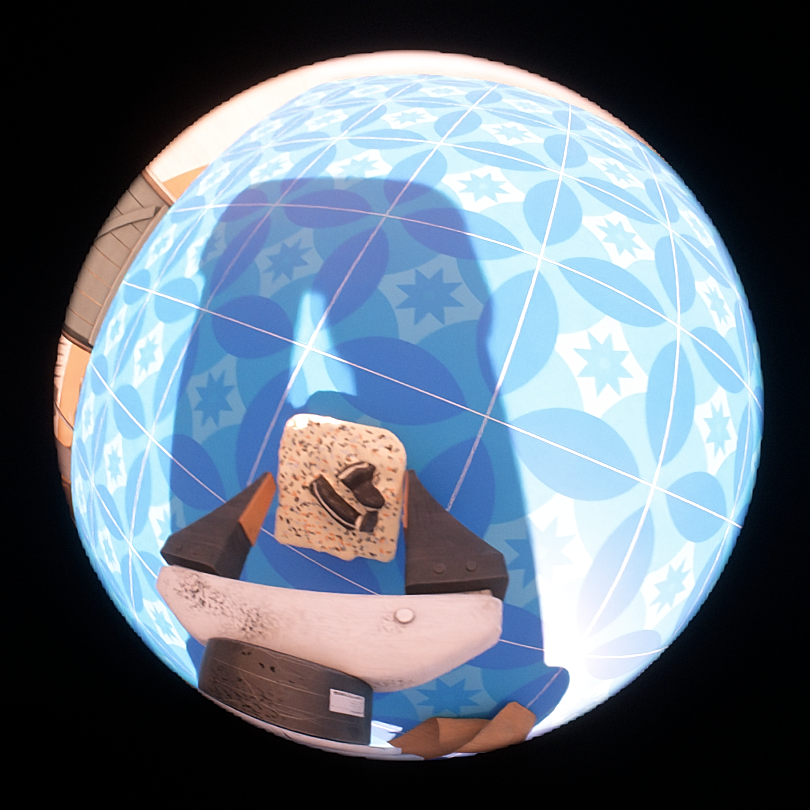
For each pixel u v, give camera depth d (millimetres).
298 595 97
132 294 316
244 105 499
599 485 193
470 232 247
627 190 241
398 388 227
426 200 262
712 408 184
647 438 193
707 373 191
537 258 234
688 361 197
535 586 185
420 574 109
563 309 222
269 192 303
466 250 244
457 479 208
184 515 231
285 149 328
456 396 220
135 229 1022
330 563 207
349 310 246
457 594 106
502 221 246
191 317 276
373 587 200
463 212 254
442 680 175
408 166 278
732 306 194
